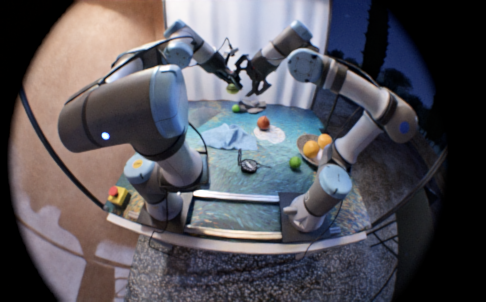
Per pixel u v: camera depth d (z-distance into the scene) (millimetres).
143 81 94
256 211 466
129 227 406
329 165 299
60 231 323
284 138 747
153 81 94
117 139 114
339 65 159
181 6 565
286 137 754
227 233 399
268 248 377
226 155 656
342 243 348
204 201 495
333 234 375
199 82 1017
